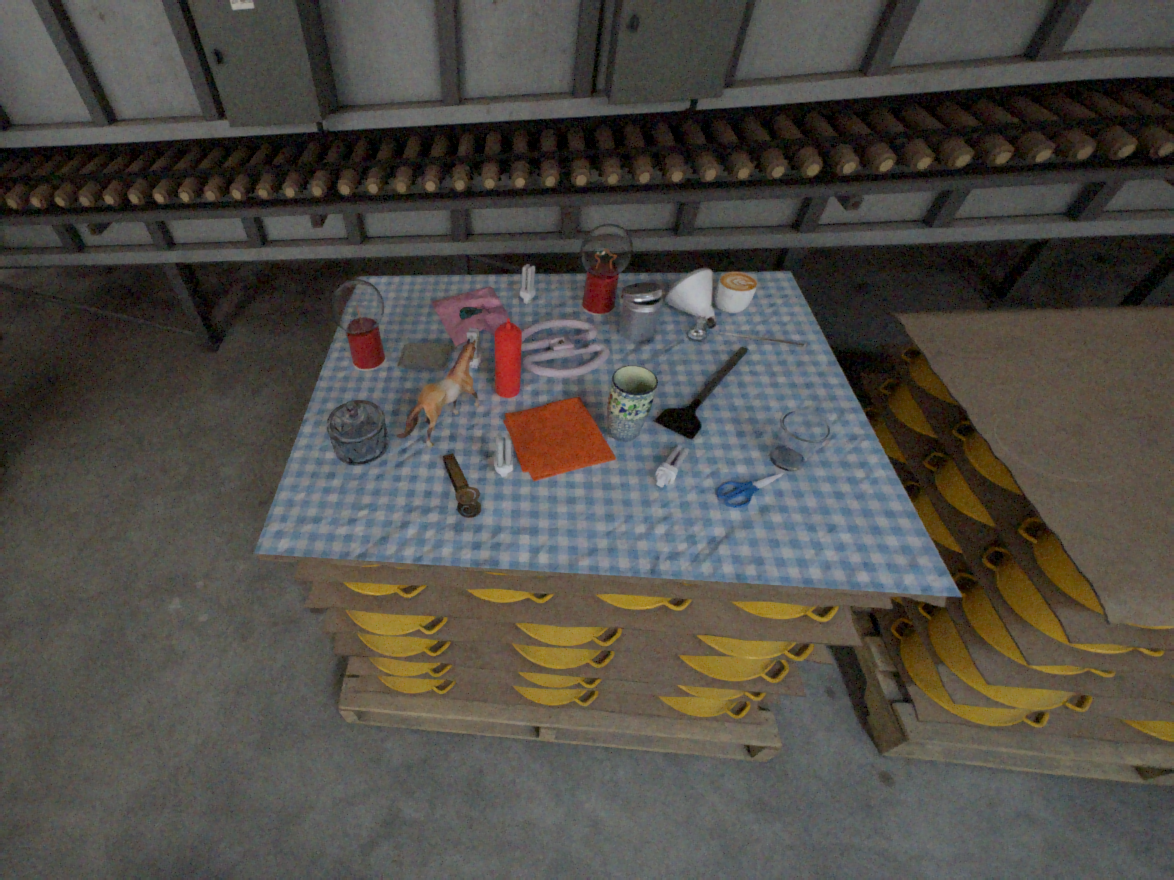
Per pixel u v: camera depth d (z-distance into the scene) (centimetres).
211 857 153.1
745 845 143.9
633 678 133.0
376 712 171.6
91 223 223.3
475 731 165.5
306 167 198.9
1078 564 104.9
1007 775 148.9
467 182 189.6
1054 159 200.2
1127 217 207.3
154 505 235.7
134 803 163.5
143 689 185.1
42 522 235.4
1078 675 125.1
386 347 141.1
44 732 179.2
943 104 187.9
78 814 163.2
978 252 294.9
